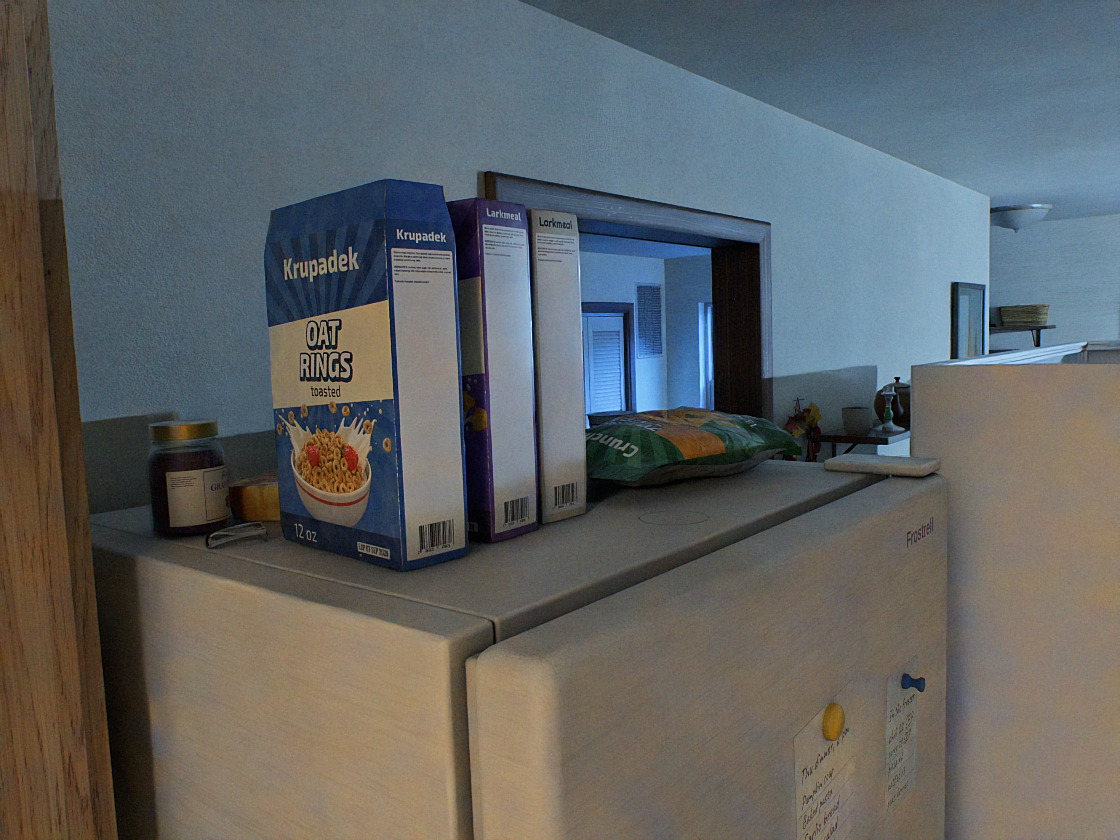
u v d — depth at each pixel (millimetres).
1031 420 1327
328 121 1224
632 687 528
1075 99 2315
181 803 738
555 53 1600
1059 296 5034
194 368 1082
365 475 682
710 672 602
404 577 647
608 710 509
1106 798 1311
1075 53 1918
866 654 839
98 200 988
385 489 664
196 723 708
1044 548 1332
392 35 1307
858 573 816
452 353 683
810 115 2398
